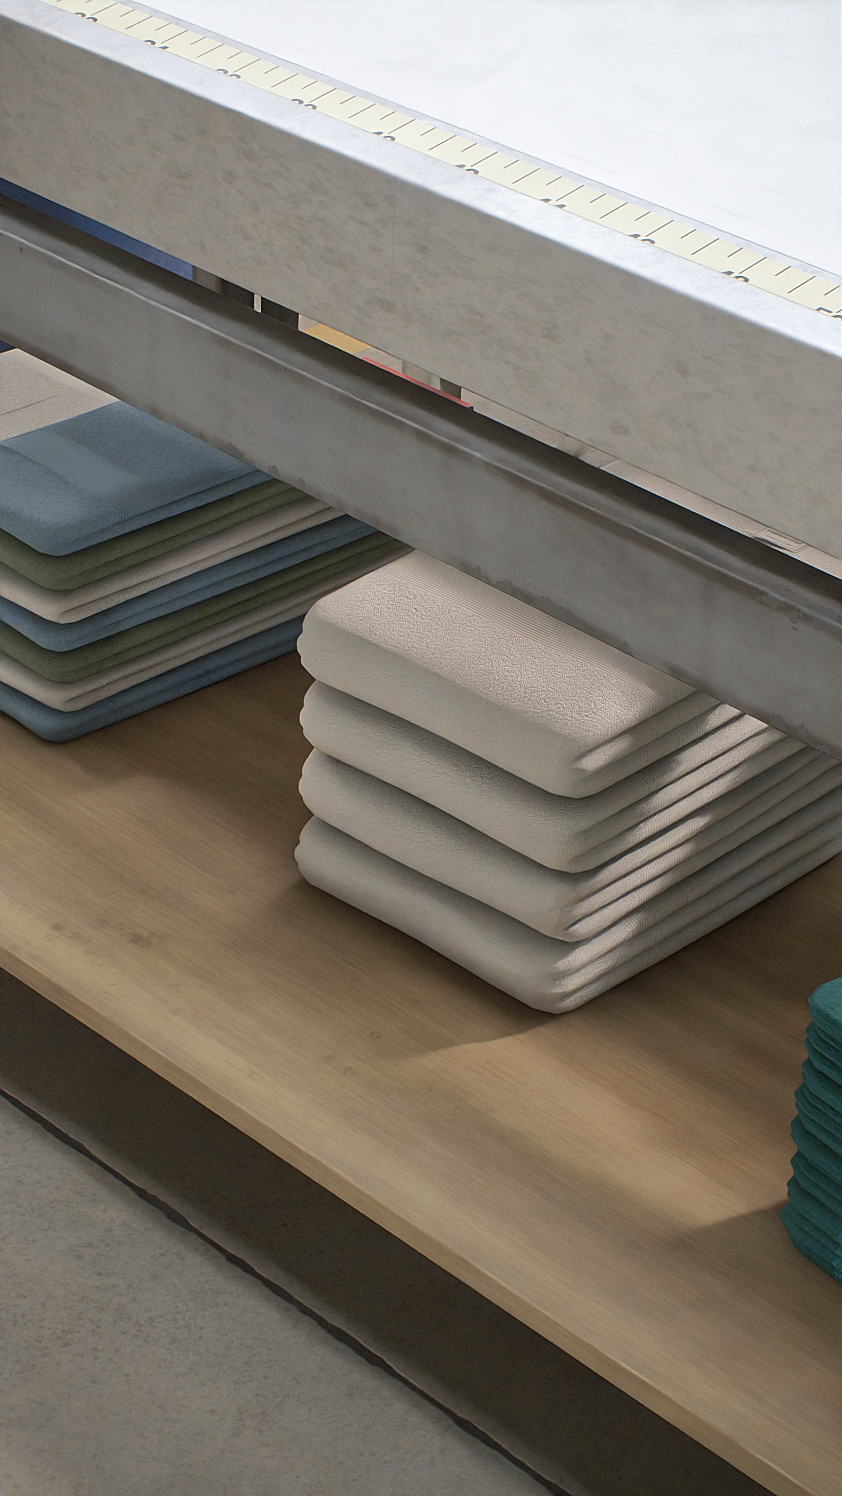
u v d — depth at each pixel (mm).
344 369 1551
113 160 1587
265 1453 2067
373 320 1498
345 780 2141
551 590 1473
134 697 2376
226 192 1533
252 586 2420
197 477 2340
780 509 1357
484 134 1491
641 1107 2013
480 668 2044
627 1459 2072
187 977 2114
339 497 1558
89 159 1602
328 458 1554
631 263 1357
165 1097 2373
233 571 2394
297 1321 2173
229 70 1562
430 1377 2131
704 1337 1837
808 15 1553
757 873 2187
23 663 2341
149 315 1616
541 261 1391
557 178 1451
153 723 2381
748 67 1518
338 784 2142
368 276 1484
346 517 2463
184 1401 2104
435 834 2099
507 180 1454
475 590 2126
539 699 2014
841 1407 1792
